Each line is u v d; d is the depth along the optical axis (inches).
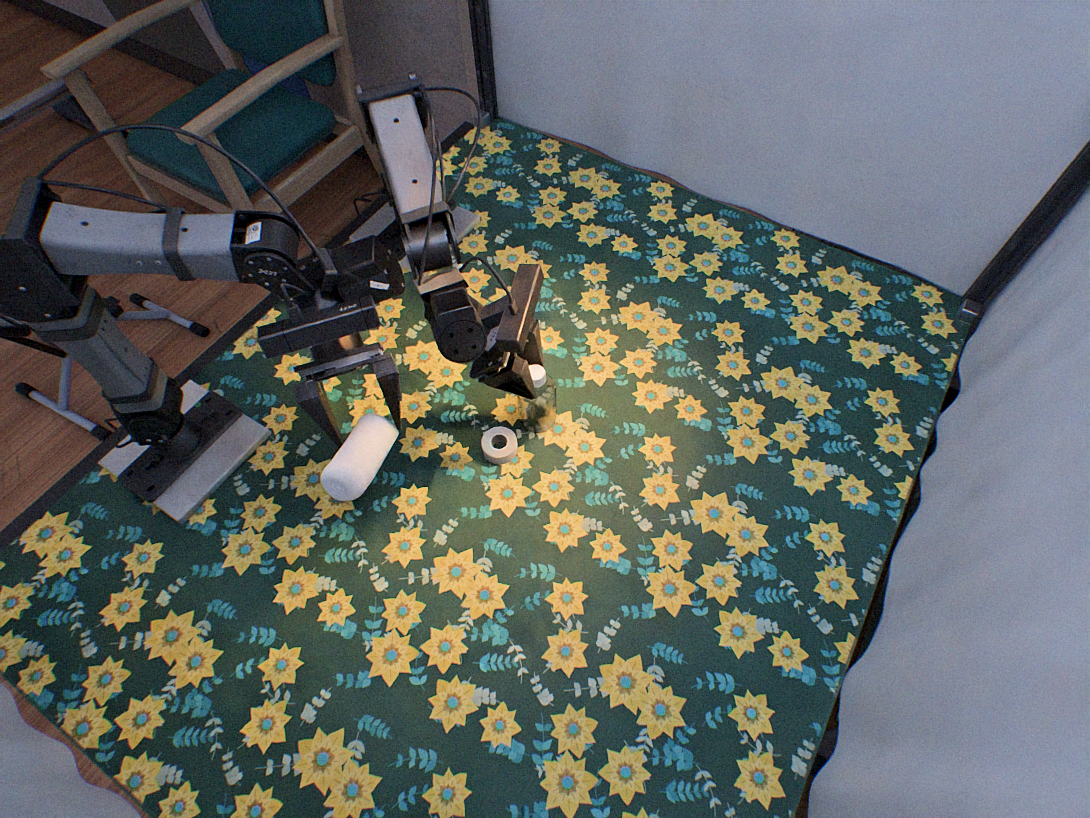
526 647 33.56
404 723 31.70
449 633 33.96
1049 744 16.67
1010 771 17.31
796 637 33.75
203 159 72.92
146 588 35.33
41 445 74.18
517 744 31.18
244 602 34.89
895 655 28.20
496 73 54.56
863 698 29.44
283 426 40.77
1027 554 22.41
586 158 54.62
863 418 40.82
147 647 33.68
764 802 29.85
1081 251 32.28
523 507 37.74
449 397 41.86
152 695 32.45
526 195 52.19
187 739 31.38
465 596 34.99
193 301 85.69
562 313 45.56
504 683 32.64
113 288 87.02
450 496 38.14
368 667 33.09
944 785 19.64
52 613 34.65
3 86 112.31
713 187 51.04
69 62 68.37
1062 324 29.75
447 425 40.73
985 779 18.00
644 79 47.43
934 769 21.04
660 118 49.52
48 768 28.90
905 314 45.32
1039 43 33.51
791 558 36.01
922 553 32.14
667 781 30.32
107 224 25.22
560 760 30.81
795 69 41.19
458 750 31.06
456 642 33.72
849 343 43.99
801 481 38.51
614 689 32.46
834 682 32.57
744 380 42.42
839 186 45.38
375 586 35.31
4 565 36.07
